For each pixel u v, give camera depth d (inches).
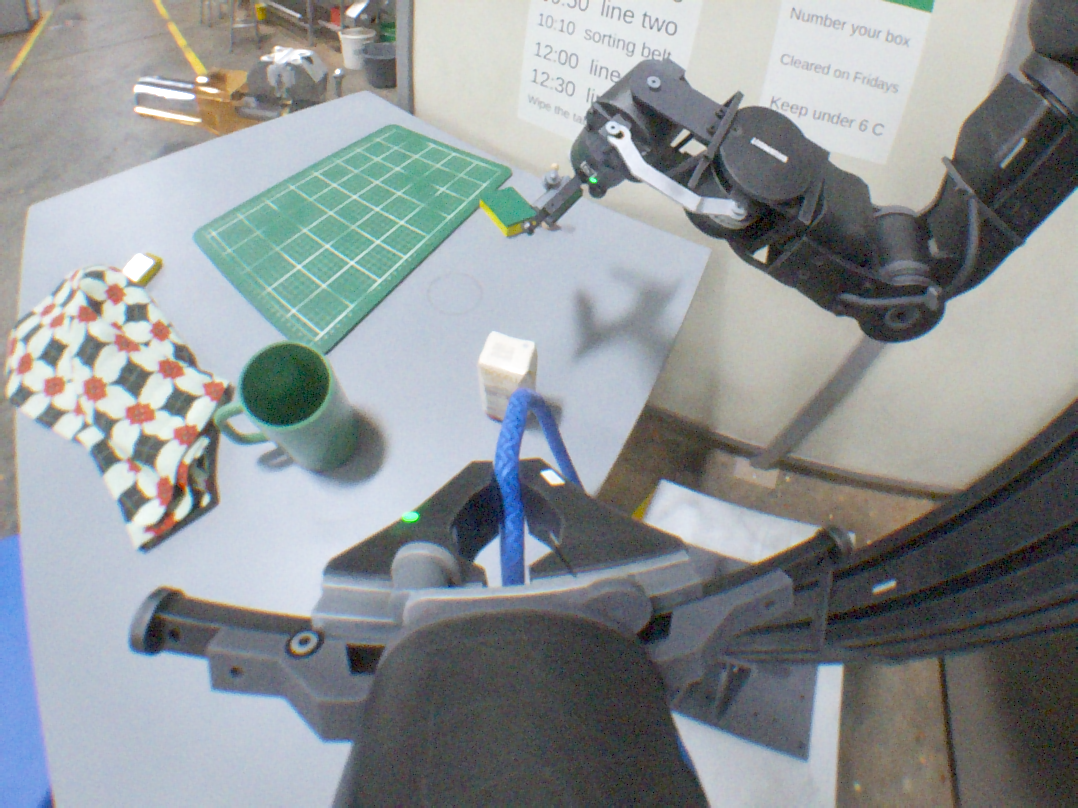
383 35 118.16
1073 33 4.96
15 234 19.97
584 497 3.64
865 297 7.84
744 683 5.12
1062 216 15.06
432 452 9.54
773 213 9.91
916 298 6.90
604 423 11.99
